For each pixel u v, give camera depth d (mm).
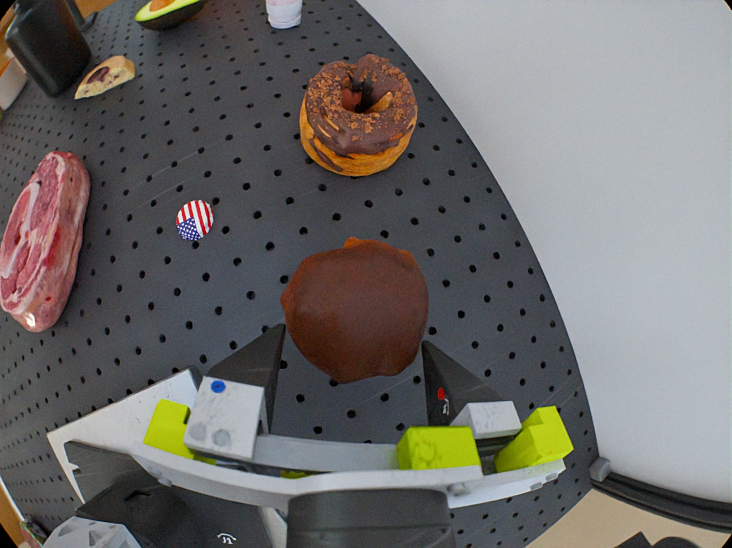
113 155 191
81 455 123
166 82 210
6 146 156
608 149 128
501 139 210
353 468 82
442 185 230
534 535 187
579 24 95
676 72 60
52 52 119
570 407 215
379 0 233
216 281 191
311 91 177
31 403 131
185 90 212
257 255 199
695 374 100
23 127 167
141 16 180
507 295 222
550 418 100
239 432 80
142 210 189
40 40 86
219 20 234
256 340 137
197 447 72
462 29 176
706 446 80
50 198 131
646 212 119
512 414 106
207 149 206
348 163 195
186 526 121
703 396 92
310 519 62
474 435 98
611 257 158
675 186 94
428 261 217
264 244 201
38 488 102
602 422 203
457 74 213
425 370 160
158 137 201
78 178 159
